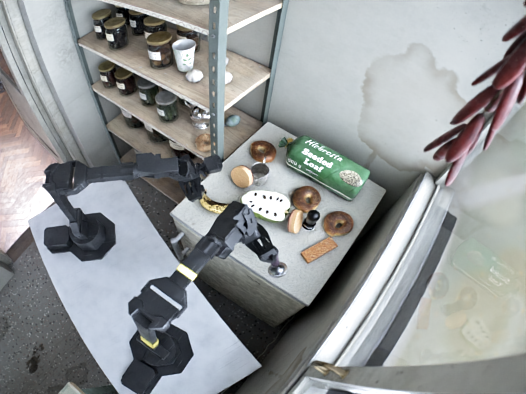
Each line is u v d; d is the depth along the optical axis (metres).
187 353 0.978
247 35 1.085
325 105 1.148
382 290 0.853
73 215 0.961
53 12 0.976
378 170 1.237
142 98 1.352
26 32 0.987
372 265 0.920
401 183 1.211
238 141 1.344
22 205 1.893
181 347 0.986
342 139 1.229
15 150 2.111
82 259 1.090
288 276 1.033
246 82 1.091
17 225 1.814
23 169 2.036
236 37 1.120
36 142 2.171
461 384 0.198
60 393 0.716
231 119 1.339
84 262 1.094
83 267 1.084
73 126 1.536
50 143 1.712
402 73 0.865
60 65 1.212
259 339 1.688
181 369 0.945
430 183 1.060
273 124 1.346
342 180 1.117
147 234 1.186
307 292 1.011
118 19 1.061
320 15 0.865
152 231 1.194
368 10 0.766
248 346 1.660
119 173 0.830
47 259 1.073
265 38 1.054
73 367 1.435
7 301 1.542
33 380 1.323
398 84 0.903
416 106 0.923
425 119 0.937
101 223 1.173
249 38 1.092
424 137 0.990
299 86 1.148
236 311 1.756
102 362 0.918
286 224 1.125
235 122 1.346
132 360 0.942
